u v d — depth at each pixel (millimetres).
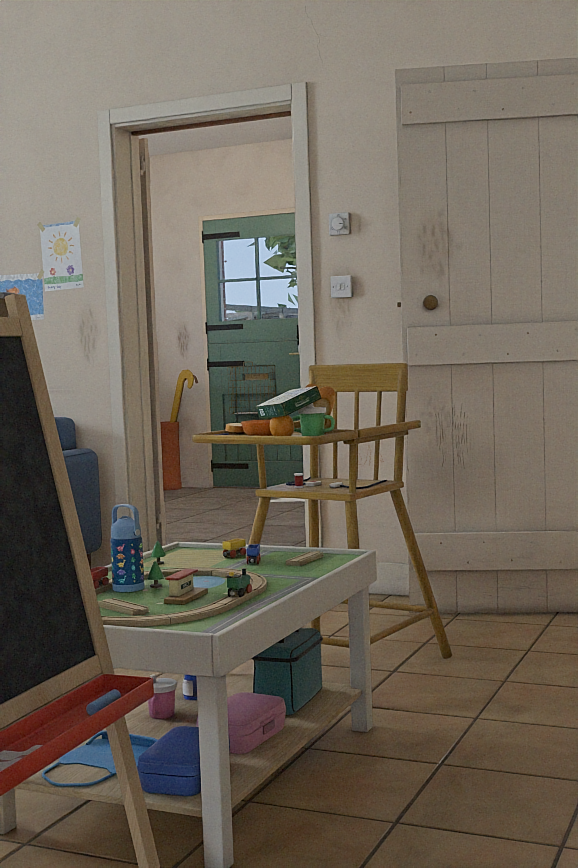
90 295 4919
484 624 3932
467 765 2616
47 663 1880
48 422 2029
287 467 8014
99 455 4972
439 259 3989
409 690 3205
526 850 2167
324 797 2458
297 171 4457
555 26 4027
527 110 3892
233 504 7304
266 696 2586
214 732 2094
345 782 2539
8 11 4965
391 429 3268
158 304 8327
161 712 2675
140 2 4696
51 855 2217
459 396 4020
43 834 2317
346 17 4339
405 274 4007
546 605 4046
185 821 2357
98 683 1991
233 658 2109
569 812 2335
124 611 2306
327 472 4535
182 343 8273
